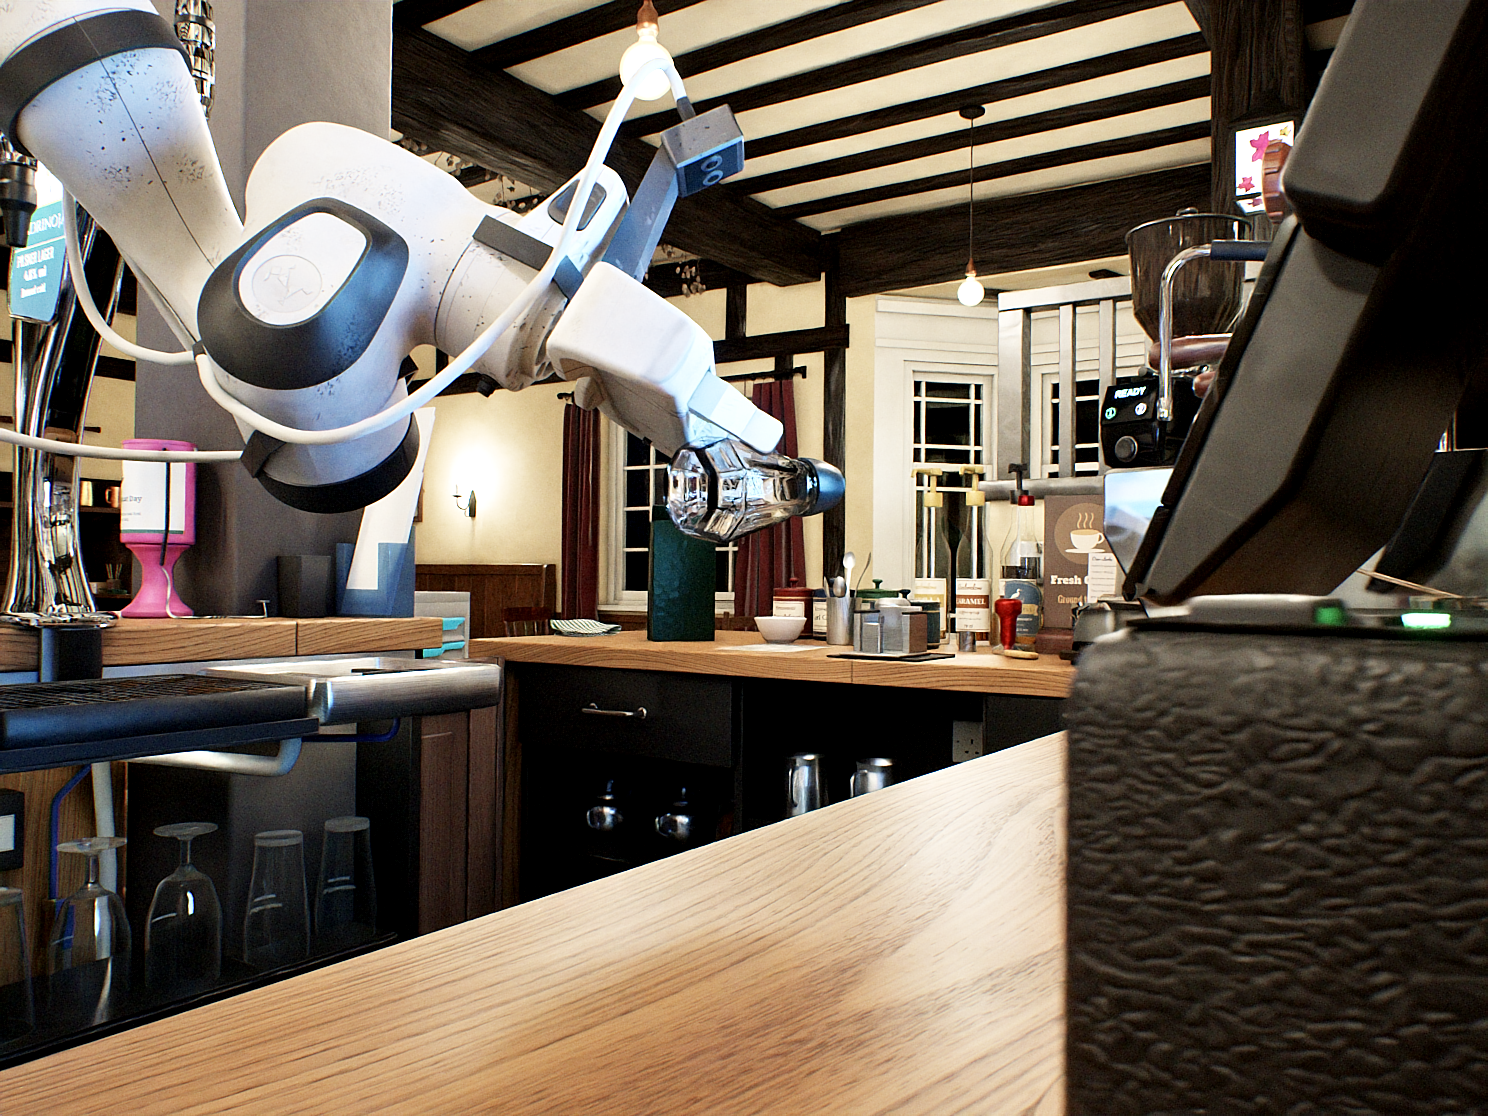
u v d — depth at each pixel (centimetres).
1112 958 10.3
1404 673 9.2
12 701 98.6
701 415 58.9
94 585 746.6
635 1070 29.6
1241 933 9.7
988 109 453.6
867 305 598.1
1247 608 11.0
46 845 158.1
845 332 603.2
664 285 670.1
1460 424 84.8
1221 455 37.6
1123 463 176.4
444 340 62.9
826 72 417.6
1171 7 372.1
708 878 48.8
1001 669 173.9
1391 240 33.4
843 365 604.0
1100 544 205.6
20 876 155.4
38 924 157.3
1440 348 50.3
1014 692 172.7
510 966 37.5
